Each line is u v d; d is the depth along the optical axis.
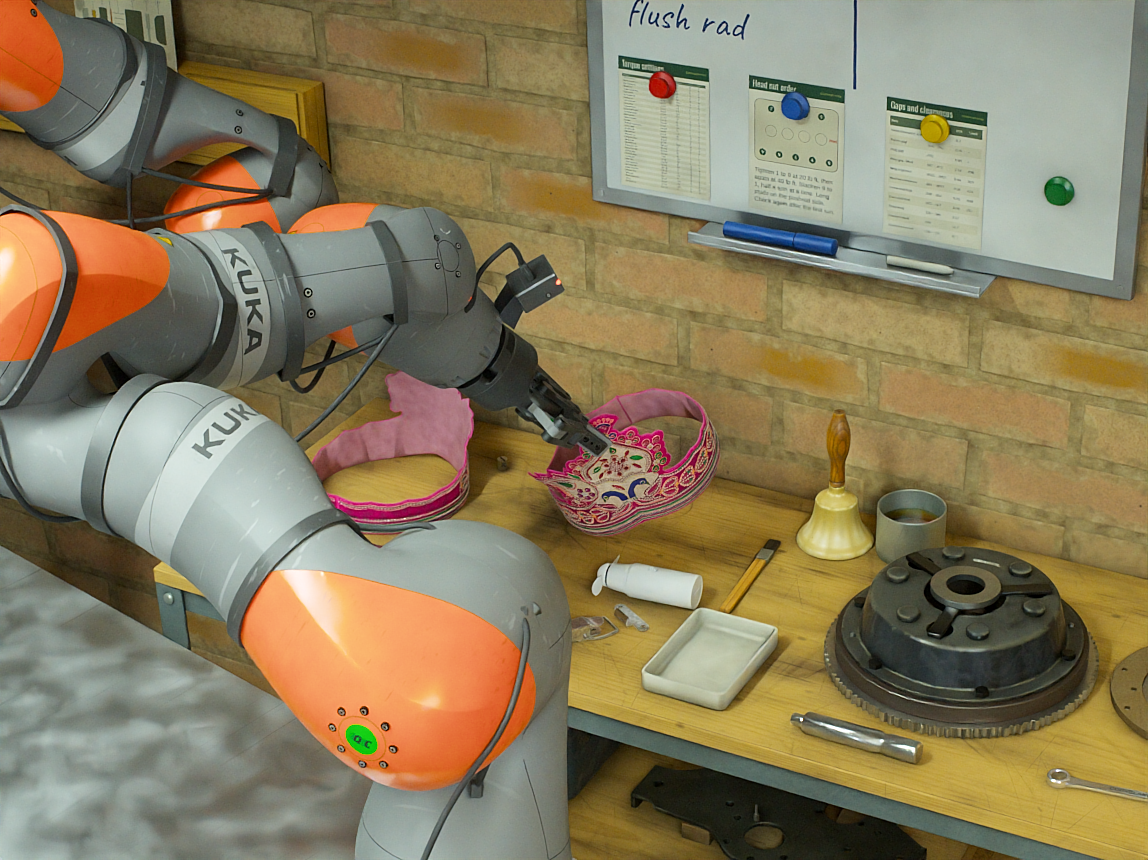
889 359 2.368
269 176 2.206
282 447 1.673
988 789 2.021
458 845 1.703
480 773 1.694
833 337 2.388
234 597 1.628
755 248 2.311
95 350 1.719
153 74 2.109
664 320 2.488
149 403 1.673
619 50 2.343
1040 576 2.190
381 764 1.583
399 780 1.596
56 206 2.884
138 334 1.748
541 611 1.641
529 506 2.495
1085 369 2.255
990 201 2.209
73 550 3.177
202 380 1.836
